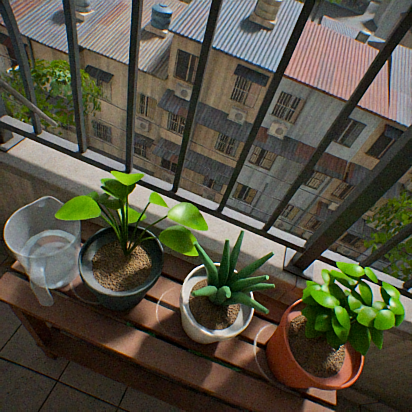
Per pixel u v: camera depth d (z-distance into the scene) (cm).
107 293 47.5
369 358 78.8
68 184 65.0
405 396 88.3
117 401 86.2
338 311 45.0
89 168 69.6
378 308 44.1
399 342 68.9
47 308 55.1
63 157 69.7
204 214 69.6
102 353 79.9
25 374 84.7
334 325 44.6
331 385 48.3
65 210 47.6
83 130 58.9
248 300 46.5
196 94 45.4
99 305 58.0
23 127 63.0
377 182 45.5
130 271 53.5
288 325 53.8
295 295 68.0
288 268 65.2
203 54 41.0
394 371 79.7
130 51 43.8
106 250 55.1
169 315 60.2
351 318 49.3
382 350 73.8
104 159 63.1
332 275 50.5
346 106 40.1
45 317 54.0
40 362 87.4
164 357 55.0
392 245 54.6
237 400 53.5
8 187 73.3
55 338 79.2
